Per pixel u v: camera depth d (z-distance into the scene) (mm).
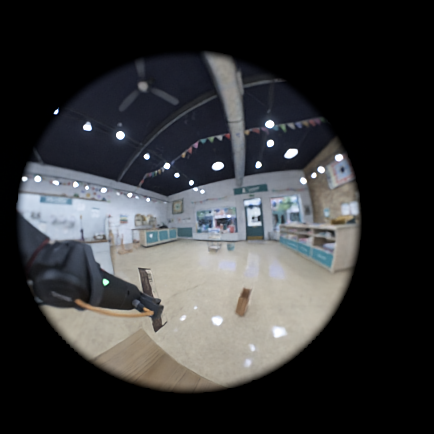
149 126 1541
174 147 2534
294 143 1220
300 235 1384
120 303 76
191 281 1369
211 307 757
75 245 56
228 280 1271
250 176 4174
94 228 1139
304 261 952
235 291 963
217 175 4585
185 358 207
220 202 5291
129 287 108
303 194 2385
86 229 1002
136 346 74
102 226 1282
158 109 1093
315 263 691
